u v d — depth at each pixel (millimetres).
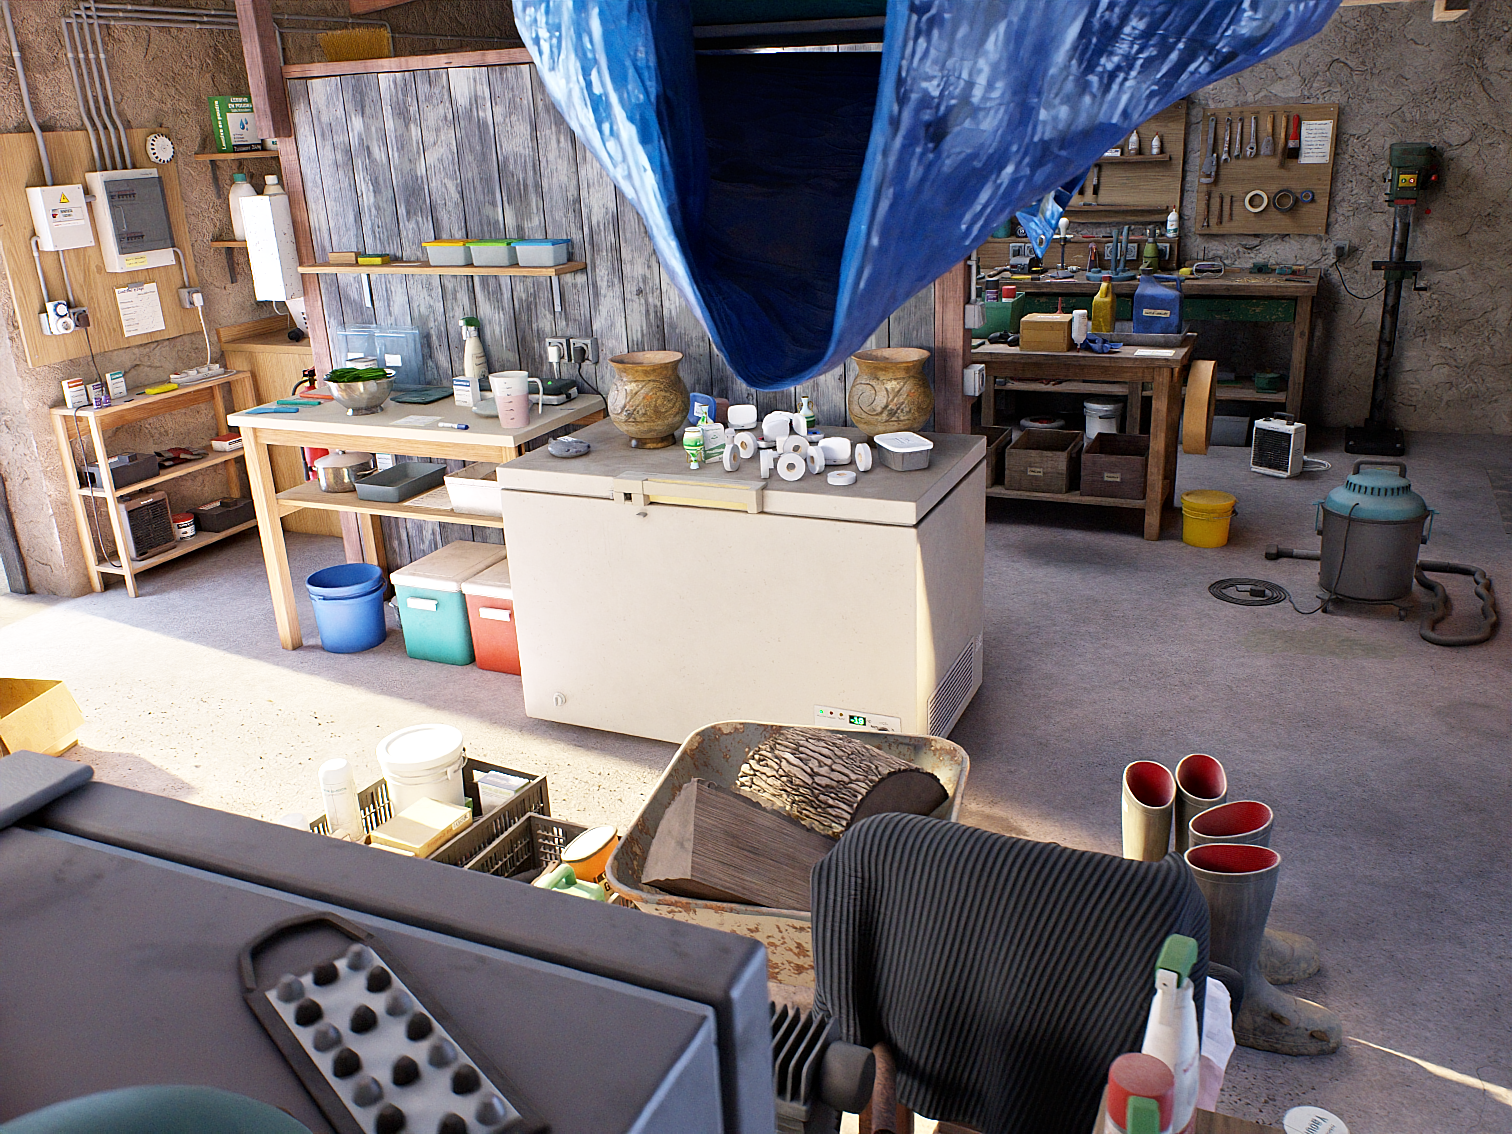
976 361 5517
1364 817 3330
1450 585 4821
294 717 4181
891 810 2428
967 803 3484
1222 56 1066
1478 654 4236
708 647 3657
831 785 2425
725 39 1375
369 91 4440
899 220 988
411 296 4658
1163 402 5232
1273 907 2984
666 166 1002
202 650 4759
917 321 3904
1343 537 4520
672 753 3832
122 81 5312
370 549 5086
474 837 3071
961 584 3749
